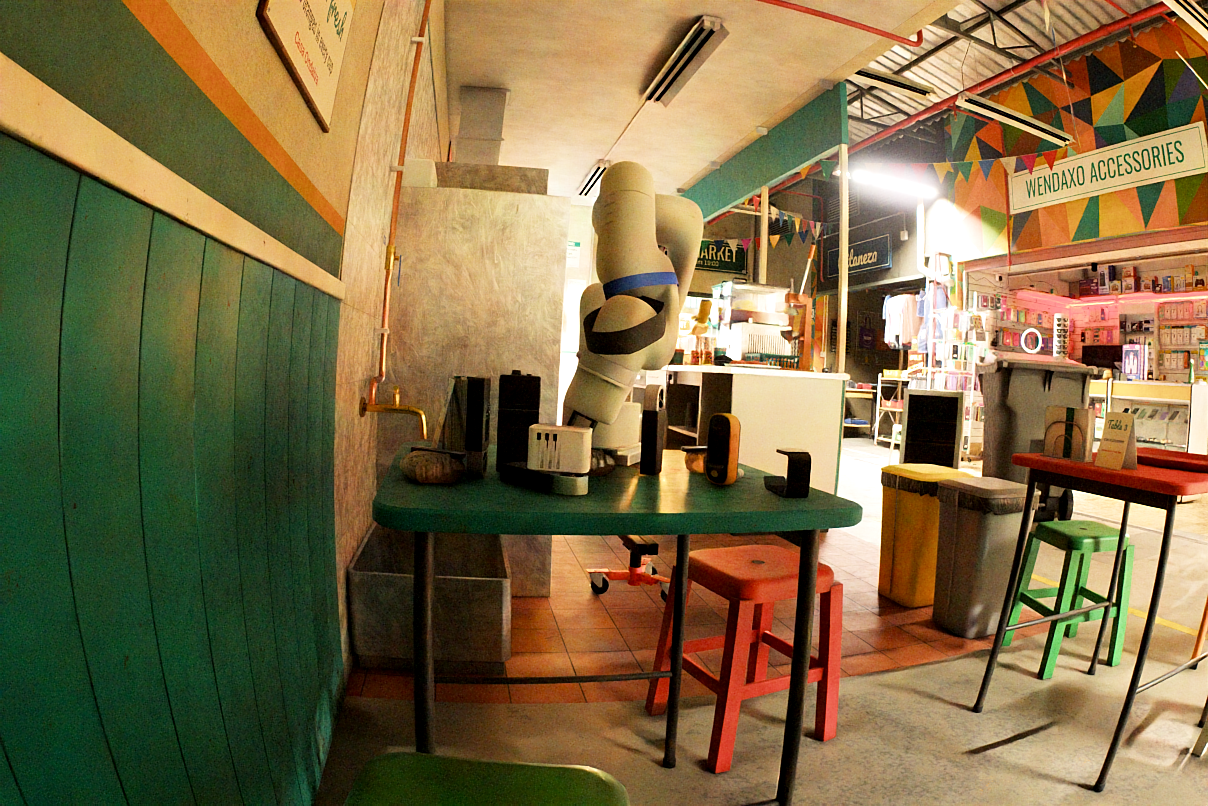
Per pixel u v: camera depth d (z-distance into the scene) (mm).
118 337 460
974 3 5323
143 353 515
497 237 2467
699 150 5633
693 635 2228
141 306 503
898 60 6940
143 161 451
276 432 1016
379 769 592
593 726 1555
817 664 1528
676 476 1035
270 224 928
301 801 953
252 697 794
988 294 7722
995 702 1583
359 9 1269
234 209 757
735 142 5340
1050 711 1465
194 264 625
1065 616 1584
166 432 575
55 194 327
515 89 4424
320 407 1362
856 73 4854
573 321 7987
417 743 729
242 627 792
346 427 1736
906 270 8802
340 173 1403
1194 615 1941
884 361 11755
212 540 705
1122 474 1154
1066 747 1254
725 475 953
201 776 551
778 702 1711
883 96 7899
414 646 734
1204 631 1476
